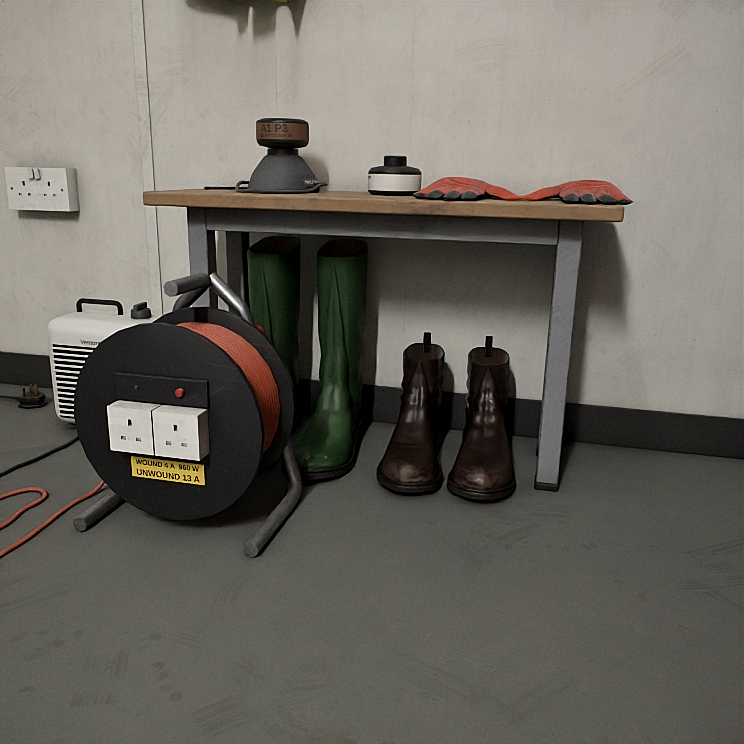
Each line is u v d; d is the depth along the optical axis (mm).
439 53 1247
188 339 909
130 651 759
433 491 1150
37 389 1499
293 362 1350
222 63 1342
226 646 770
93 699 691
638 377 1316
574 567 938
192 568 917
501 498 1130
